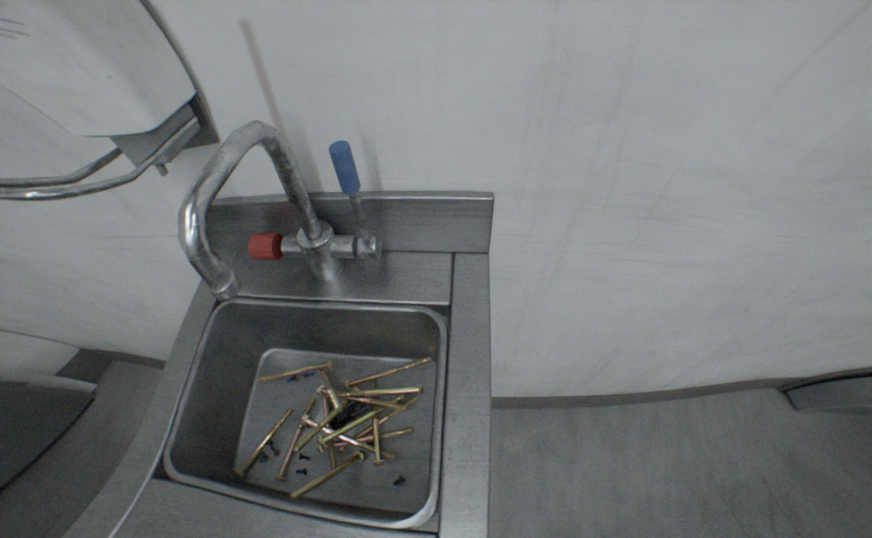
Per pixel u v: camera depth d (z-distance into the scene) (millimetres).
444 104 323
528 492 1016
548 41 262
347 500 418
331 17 248
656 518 911
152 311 758
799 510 899
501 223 456
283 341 535
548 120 330
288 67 286
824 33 229
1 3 178
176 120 282
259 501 290
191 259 204
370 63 288
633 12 227
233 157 230
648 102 296
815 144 300
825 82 254
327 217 436
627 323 662
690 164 348
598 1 224
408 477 441
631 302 598
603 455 1072
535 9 239
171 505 278
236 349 477
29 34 187
